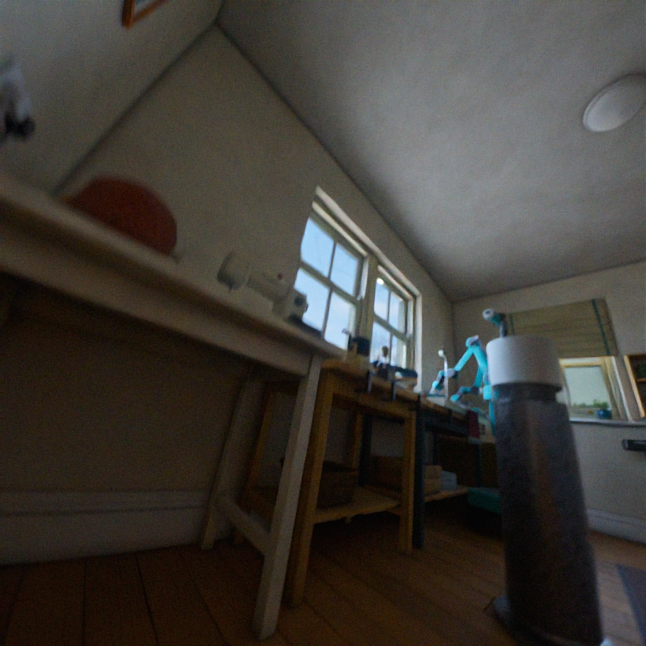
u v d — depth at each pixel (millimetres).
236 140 1307
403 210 2328
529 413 819
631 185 1713
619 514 1842
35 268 379
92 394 742
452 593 811
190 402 939
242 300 550
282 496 636
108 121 843
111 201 443
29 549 582
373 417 1768
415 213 2335
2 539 554
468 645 588
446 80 1411
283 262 1403
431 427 2285
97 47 576
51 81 499
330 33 1312
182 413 913
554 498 703
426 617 674
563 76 1282
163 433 859
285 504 620
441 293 3389
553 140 1575
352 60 1405
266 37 1368
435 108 1551
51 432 664
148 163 968
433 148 1778
